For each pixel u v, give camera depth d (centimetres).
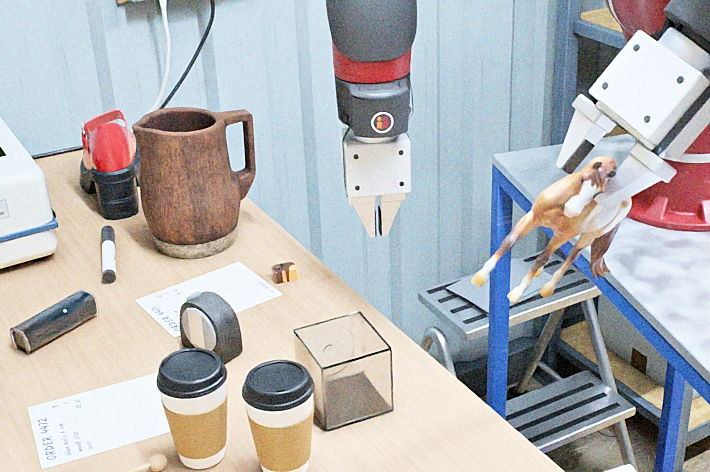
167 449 100.4
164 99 181.1
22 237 130.9
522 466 96.2
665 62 78.7
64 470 98.2
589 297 204.7
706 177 132.8
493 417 102.8
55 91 170.5
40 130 171.8
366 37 104.0
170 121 135.1
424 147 215.6
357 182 113.2
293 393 90.1
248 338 117.2
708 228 132.2
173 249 133.7
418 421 102.7
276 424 91.0
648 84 79.2
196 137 127.0
